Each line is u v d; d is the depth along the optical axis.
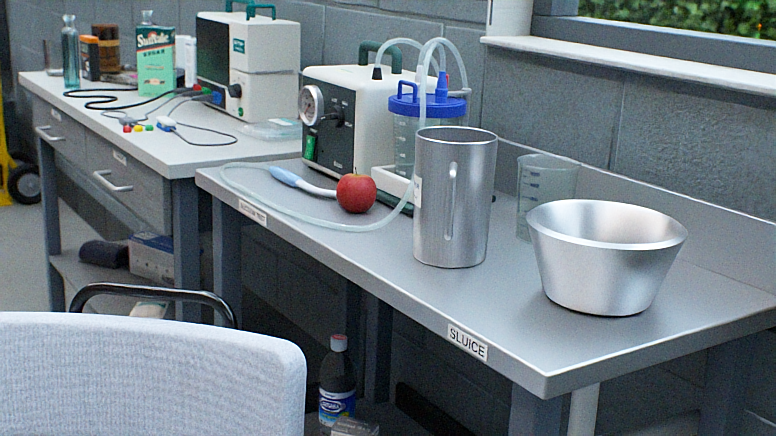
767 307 1.099
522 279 1.155
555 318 1.038
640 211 1.134
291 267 2.369
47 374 1.155
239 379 1.114
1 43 4.879
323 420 1.746
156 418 1.161
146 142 1.809
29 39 4.493
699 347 1.036
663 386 1.364
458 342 1.015
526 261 1.221
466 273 1.167
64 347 1.153
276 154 1.767
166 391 1.152
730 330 1.062
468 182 1.145
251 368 1.106
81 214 4.099
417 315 1.080
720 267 1.202
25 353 1.147
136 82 2.434
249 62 1.976
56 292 2.760
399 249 1.247
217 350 1.125
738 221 1.169
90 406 1.166
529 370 0.920
